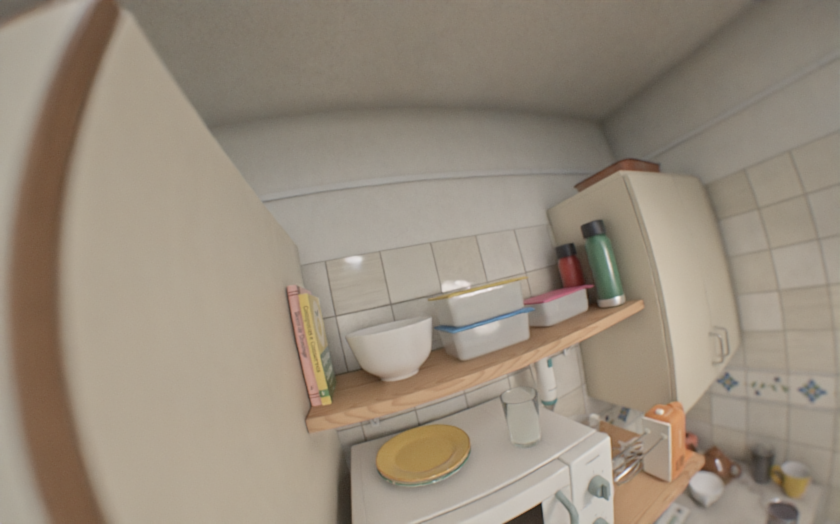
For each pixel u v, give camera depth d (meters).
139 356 0.092
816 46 0.251
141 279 0.104
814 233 0.384
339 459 0.509
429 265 0.730
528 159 0.906
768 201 0.502
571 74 0.741
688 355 0.510
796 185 0.412
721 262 0.649
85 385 0.059
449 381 0.413
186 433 0.109
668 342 0.504
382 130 0.780
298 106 0.691
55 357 0.051
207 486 0.107
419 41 0.564
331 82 0.638
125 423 0.072
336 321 0.646
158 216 0.124
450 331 0.510
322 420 0.355
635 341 0.598
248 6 0.362
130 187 0.100
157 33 0.327
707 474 0.578
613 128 1.027
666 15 0.463
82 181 0.069
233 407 0.170
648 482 0.408
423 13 0.483
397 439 0.503
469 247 0.769
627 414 0.826
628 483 0.433
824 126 0.303
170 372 0.112
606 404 0.806
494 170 0.842
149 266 0.112
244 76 0.524
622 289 0.595
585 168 0.988
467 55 0.633
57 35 0.051
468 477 0.363
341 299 0.658
